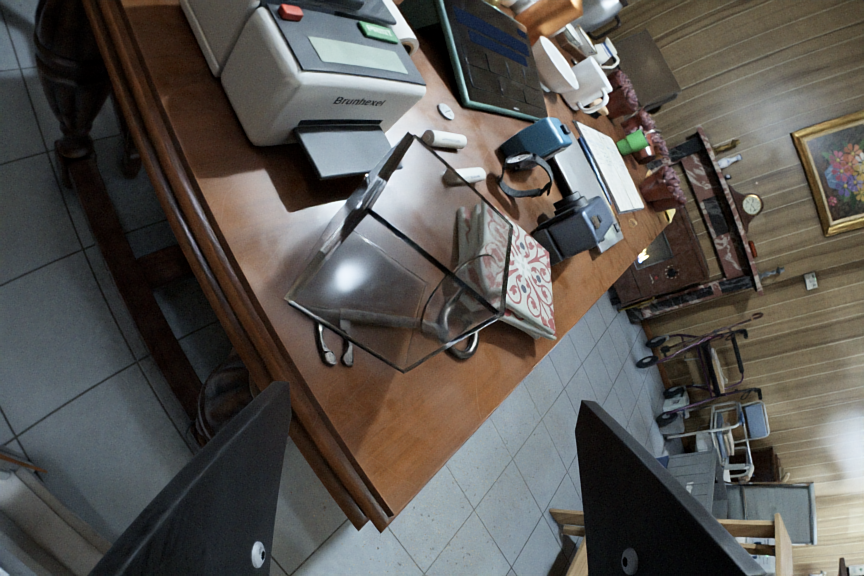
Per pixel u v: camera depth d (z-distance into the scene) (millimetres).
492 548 1390
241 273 169
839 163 1677
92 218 497
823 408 2784
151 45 121
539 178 448
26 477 384
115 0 102
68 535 419
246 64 137
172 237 725
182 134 142
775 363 2856
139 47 116
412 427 235
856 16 1172
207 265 181
